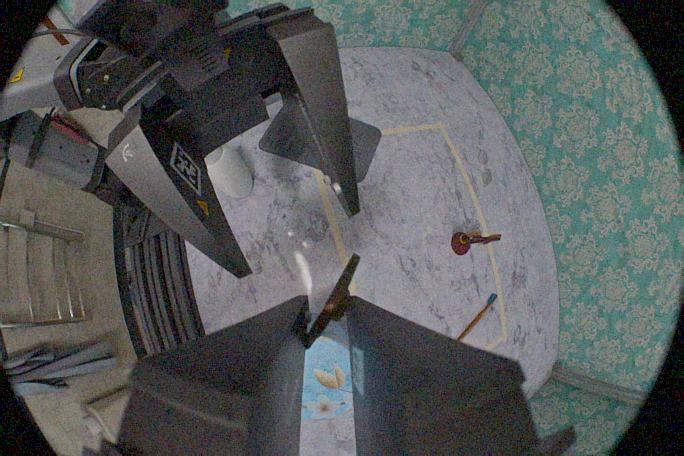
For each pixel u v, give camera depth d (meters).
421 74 0.457
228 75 0.074
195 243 0.082
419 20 0.366
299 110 0.087
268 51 0.073
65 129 0.292
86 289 0.656
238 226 0.371
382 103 0.428
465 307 0.353
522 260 0.371
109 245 0.988
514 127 0.418
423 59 0.474
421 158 0.404
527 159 0.414
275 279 0.357
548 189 0.364
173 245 0.321
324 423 0.305
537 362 0.319
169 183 0.066
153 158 0.058
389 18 0.365
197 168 0.098
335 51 0.064
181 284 0.313
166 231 0.332
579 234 0.274
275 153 0.394
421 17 0.354
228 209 0.377
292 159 0.392
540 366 0.315
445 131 0.421
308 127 0.090
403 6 0.318
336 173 0.092
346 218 0.378
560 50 0.130
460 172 0.403
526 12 0.137
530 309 0.350
